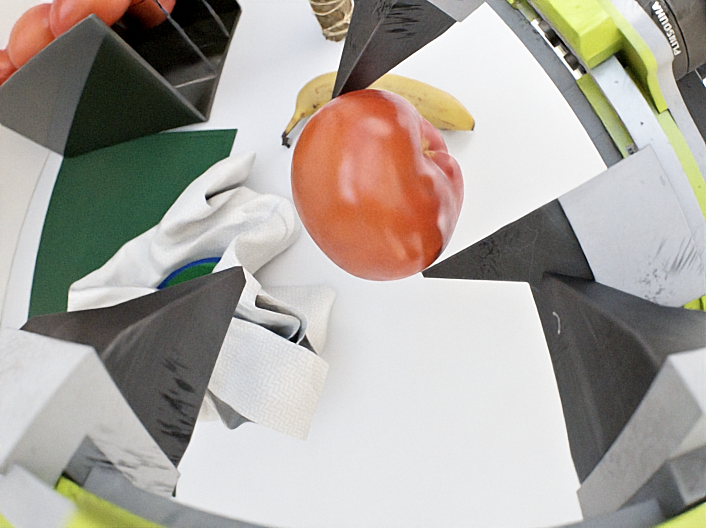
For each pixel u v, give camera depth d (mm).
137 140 325
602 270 69
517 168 245
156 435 58
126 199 313
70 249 325
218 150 296
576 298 65
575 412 60
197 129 311
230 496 246
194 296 78
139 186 311
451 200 120
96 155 340
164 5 216
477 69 264
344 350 249
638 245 62
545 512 197
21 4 209
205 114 303
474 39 270
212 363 85
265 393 184
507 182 245
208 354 83
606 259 68
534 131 246
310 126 111
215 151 297
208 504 249
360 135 100
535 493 203
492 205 245
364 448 234
